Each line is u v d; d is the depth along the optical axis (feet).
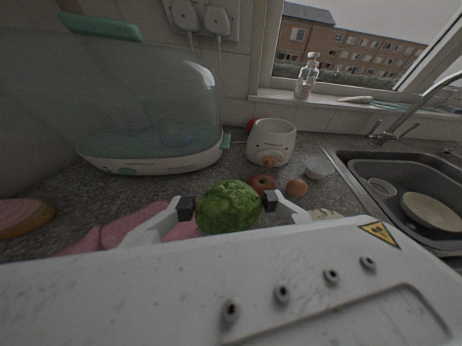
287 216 0.360
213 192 0.355
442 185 1.566
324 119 1.812
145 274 0.173
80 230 0.665
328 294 0.173
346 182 1.158
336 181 1.165
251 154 1.144
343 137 1.936
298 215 0.323
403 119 1.500
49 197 0.777
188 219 0.333
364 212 0.940
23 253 0.575
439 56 1.803
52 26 0.874
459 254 1.241
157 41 1.117
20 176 0.799
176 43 1.134
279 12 1.404
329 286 0.181
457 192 1.454
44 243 0.609
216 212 0.315
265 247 0.221
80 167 0.975
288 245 0.229
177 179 0.987
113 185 0.887
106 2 0.946
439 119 1.936
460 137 2.259
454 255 1.229
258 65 1.311
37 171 0.863
